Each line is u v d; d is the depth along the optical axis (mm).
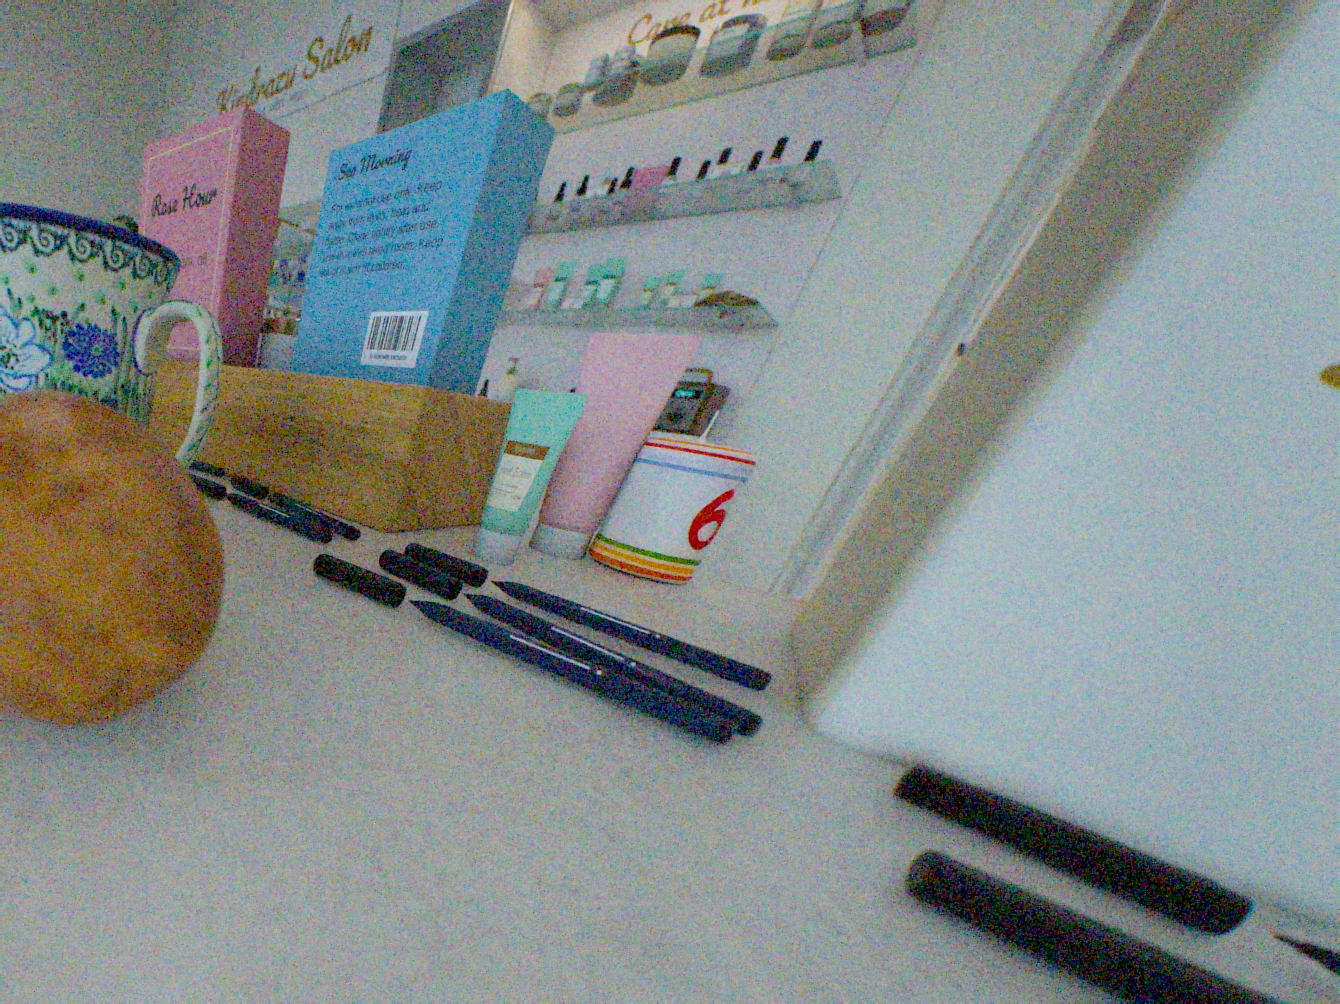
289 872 88
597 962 80
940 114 1052
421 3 1852
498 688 159
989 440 135
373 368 382
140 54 2961
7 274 179
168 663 95
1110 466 119
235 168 422
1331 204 99
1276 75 101
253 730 123
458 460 349
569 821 109
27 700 93
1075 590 125
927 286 1087
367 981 73
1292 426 105
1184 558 115
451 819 105
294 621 185
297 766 113
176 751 113
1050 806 132
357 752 121
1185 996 81
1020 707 133
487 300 349
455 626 191
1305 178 100
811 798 128
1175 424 113
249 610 189
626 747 138
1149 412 115
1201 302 109
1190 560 115
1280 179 102
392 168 353
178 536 99
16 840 87
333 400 351
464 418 334
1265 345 106
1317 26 98
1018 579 130
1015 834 119
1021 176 1050
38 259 176
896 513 186
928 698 143
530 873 95
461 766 121
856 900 99
